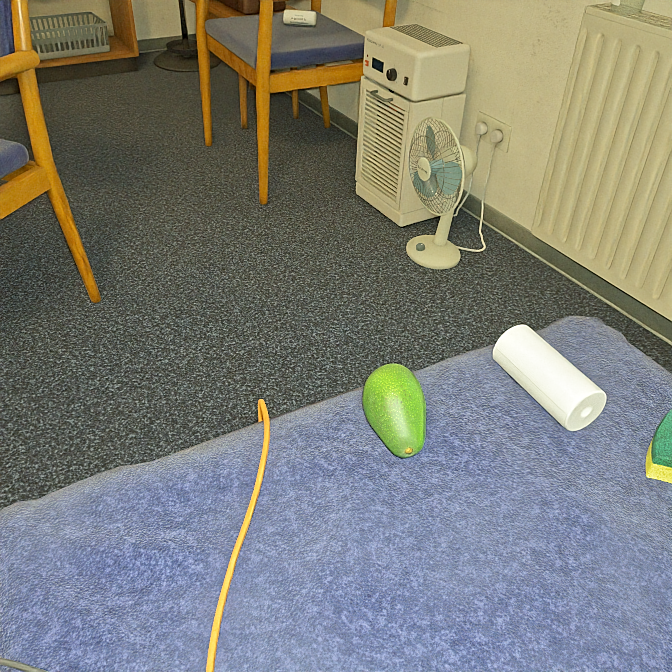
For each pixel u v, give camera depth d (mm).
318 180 2513
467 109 2225
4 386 1592
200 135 2799
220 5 2753
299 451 609
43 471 1400
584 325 773
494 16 2011
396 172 2149
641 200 1622
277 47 2167
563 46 1837
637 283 1705
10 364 1653
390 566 523
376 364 1704
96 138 2733
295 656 461
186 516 551
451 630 484
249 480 580
